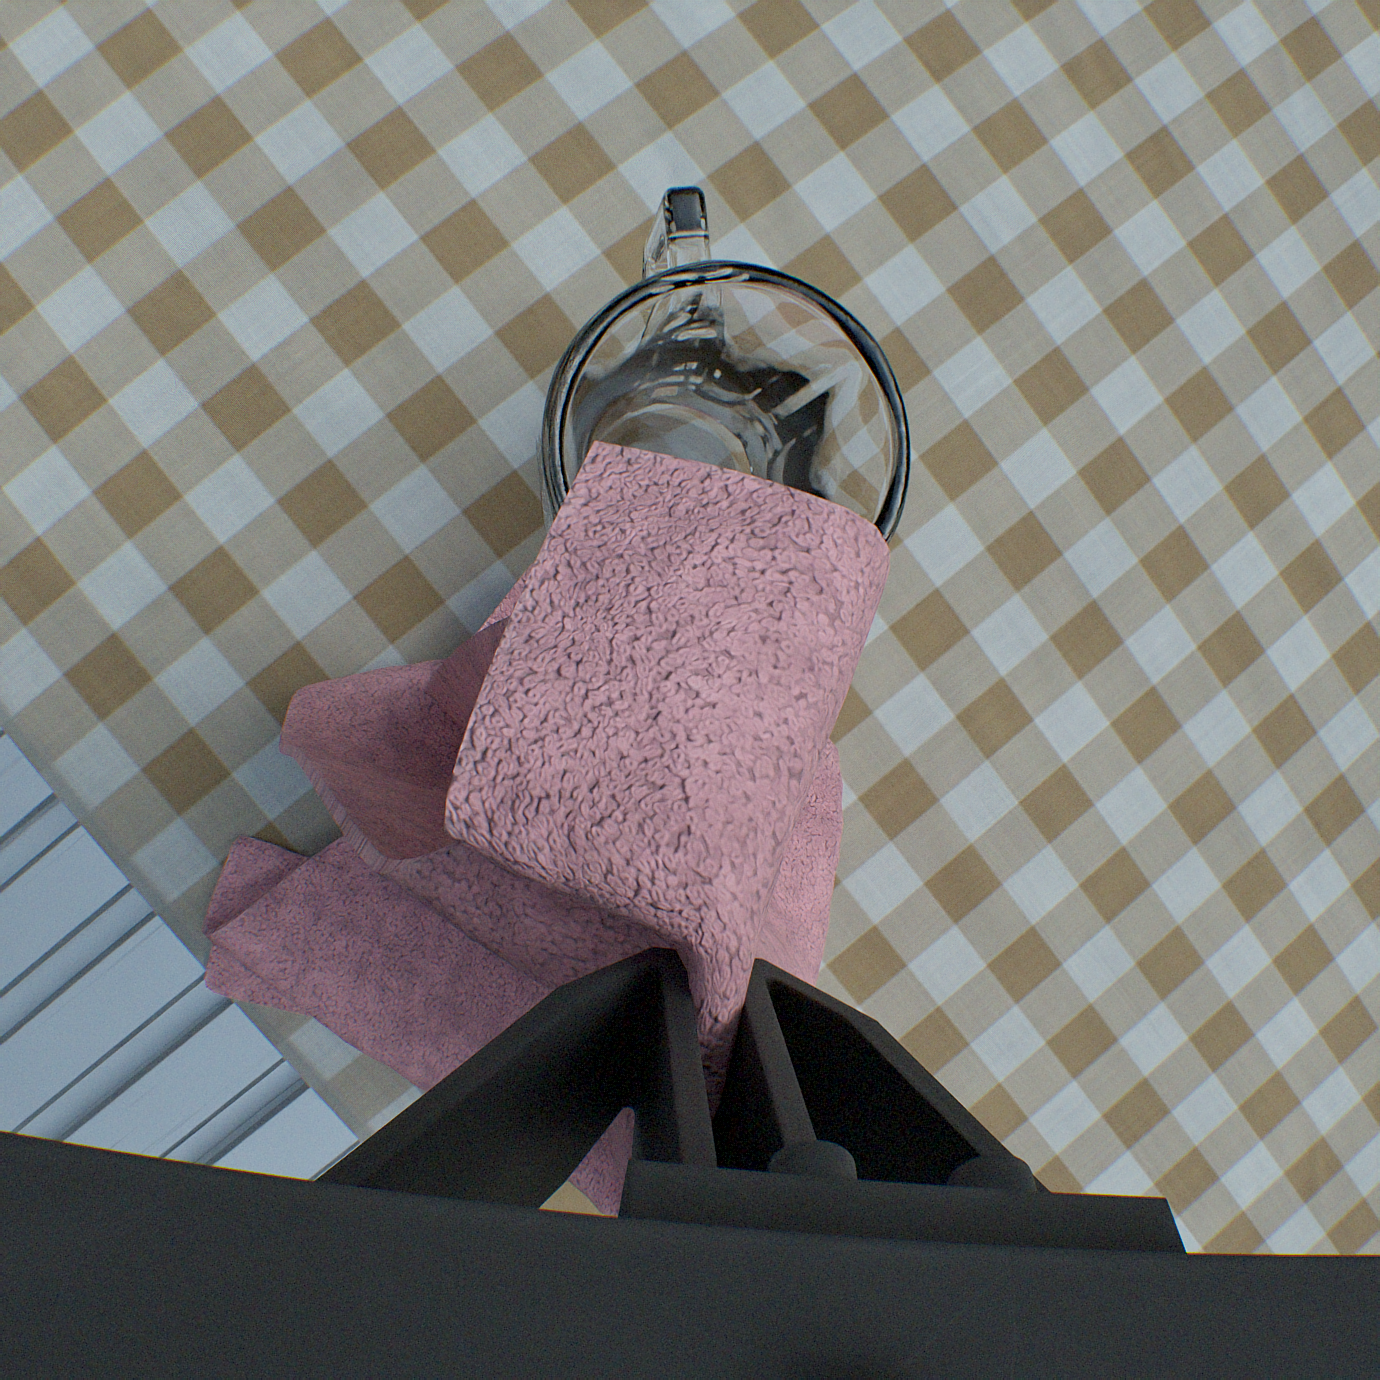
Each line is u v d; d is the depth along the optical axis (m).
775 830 0.100
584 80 0.305
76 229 0.288
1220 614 0.341
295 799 0.306
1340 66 0.338
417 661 0.308
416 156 0.300
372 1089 0.313
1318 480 0.343
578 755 0.098
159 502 0.296
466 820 0.098
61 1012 0.300
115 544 0.295
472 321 0.305
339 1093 0.312
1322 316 0.341
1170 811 0.342
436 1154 0.084
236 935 0.292
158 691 0.299
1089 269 0.329
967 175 0.322
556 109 0.305
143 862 0.301
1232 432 0.338
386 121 0.298
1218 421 0.337
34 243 0.287
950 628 0.329
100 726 0.297
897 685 0.327
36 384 0.289
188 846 0.302
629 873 0.094
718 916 0.094
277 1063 0.310
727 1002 0.095
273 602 0.302
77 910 0.299
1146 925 0.343
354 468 0.303
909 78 0.318
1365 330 0.343
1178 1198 0.351
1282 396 0.340
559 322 0.308
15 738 0.294
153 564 0.297
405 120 0.299
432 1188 0.085
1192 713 0.341
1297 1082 0.355
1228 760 0.344
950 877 0.333
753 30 0.311
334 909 0.297
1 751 0.294
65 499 0.292
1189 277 0.333
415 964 0.296
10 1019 0.310
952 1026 0.336
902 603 0.326
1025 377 0.328
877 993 0.332
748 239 0.314
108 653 0.296
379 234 0.300
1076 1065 0.343
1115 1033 0.344
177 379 0.295
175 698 0.299
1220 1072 0.350
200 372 0.296
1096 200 0.328
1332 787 0.350
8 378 0.288
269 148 0.294
